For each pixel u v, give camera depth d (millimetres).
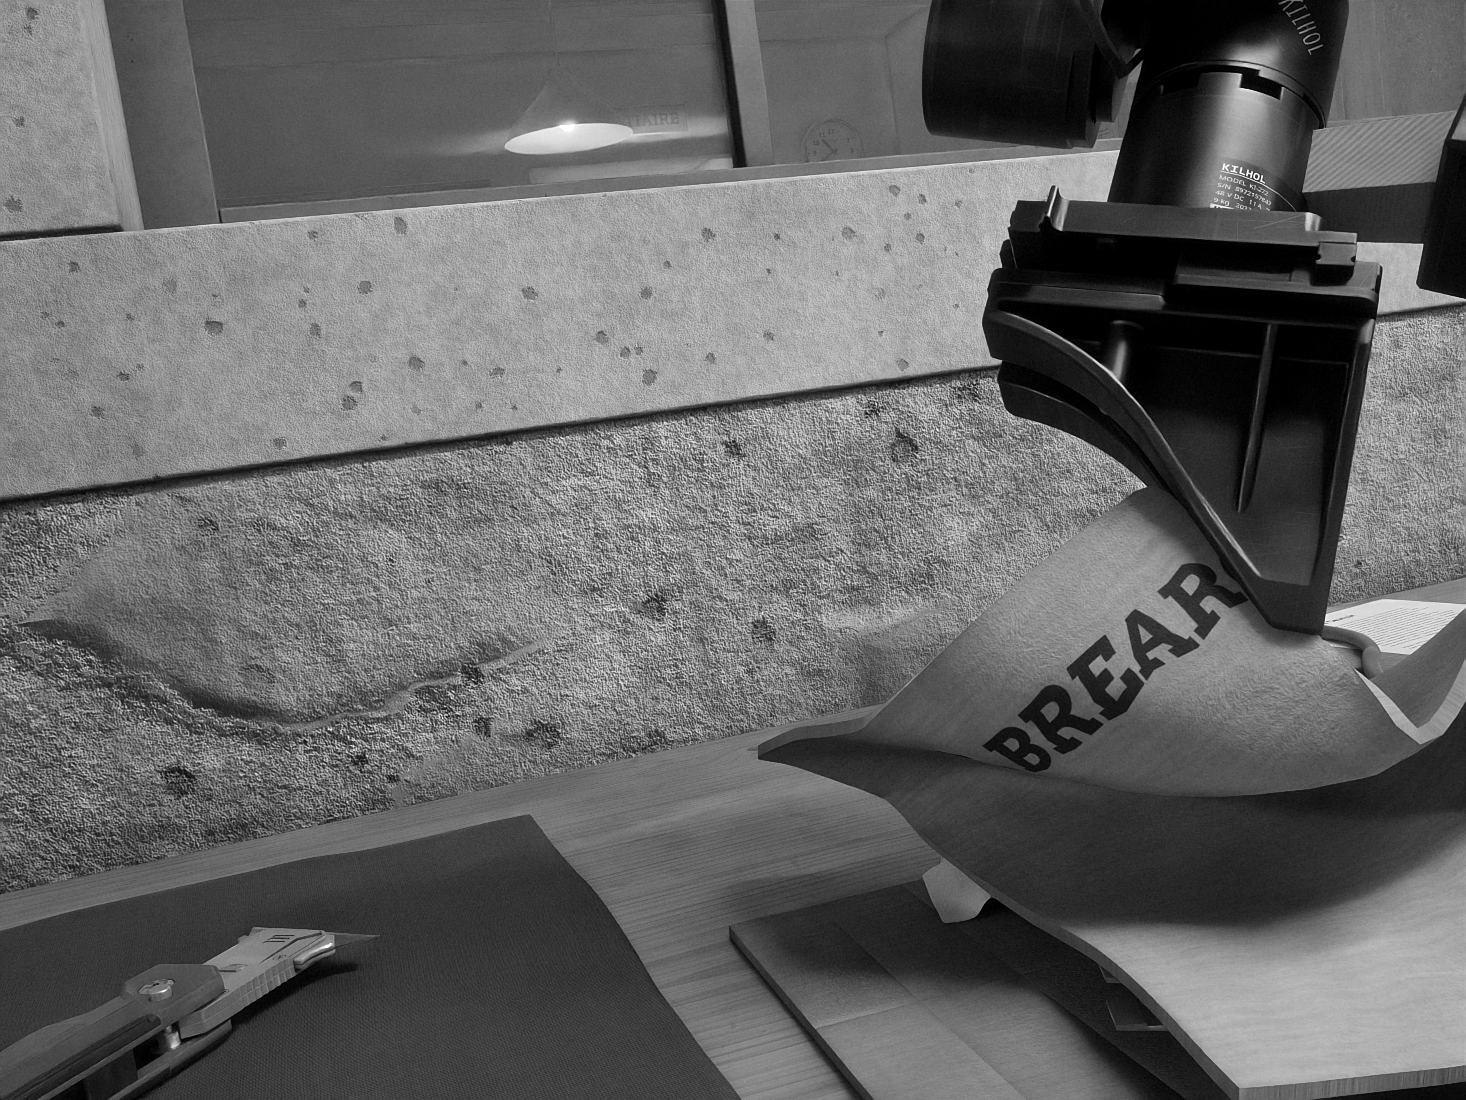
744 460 785
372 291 710
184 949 527
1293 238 353
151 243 675
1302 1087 286
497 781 749
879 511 814
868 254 798
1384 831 390
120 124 814
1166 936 359
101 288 669
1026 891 415
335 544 715
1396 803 394
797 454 796
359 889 571
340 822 688
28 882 676
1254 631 350
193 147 886
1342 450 346
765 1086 361
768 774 667
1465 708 386
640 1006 418
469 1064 396
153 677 690
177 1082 410
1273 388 367
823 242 789
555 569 753
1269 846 405
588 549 759
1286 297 354
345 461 714
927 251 810
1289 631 347
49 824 678
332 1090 390
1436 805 384
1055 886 414
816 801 611
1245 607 353
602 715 766
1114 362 372
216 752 701
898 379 810
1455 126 357
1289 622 344
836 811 593
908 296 808
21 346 659
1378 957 333
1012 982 393
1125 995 376
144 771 691
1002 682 368
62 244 662
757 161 1025
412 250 715
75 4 661
